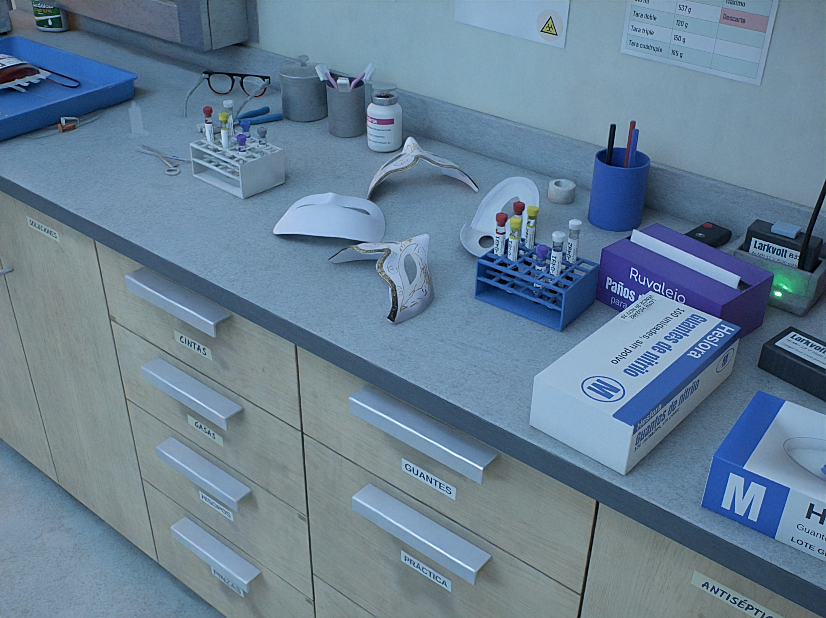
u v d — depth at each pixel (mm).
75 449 1874
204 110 1467
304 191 1472
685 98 1340
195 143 1493
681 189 1385
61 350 1711
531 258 1175
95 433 1771
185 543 1625
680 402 965
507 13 1471
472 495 1101
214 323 1257
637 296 1146
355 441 1213
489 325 1149
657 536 935
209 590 1731
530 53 1477
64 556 2000
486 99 1571
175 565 1787
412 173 1535
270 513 1447
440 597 1237
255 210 1413
